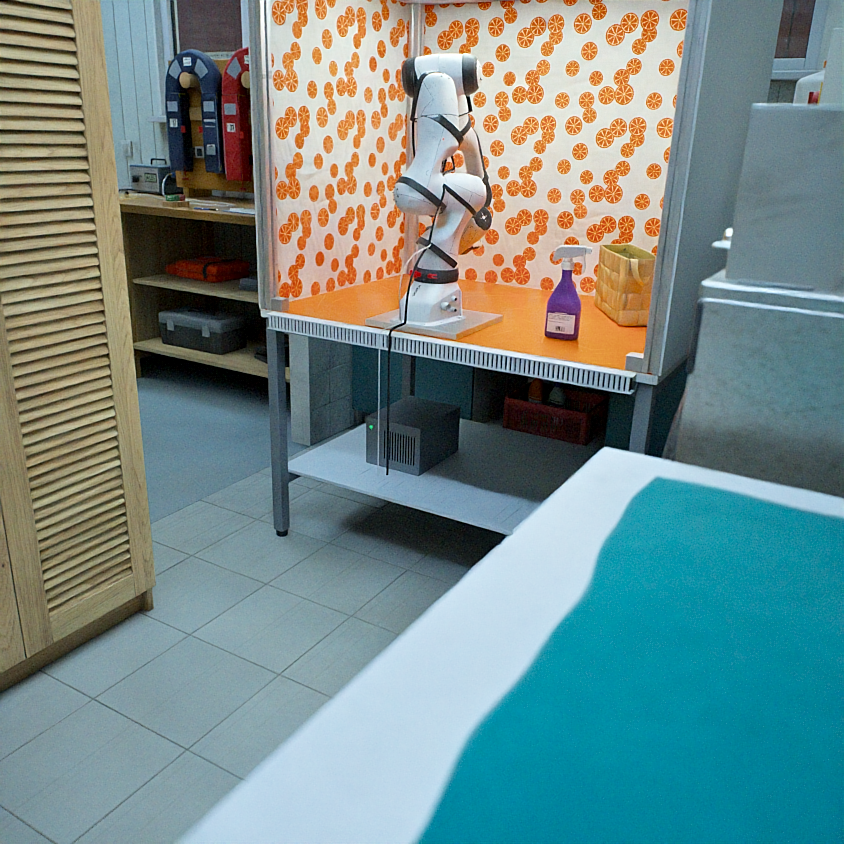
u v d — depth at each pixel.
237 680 1.947
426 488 2.471
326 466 2.610
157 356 4.640
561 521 0.844
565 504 0.883
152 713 1.829
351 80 2.545
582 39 2.518
